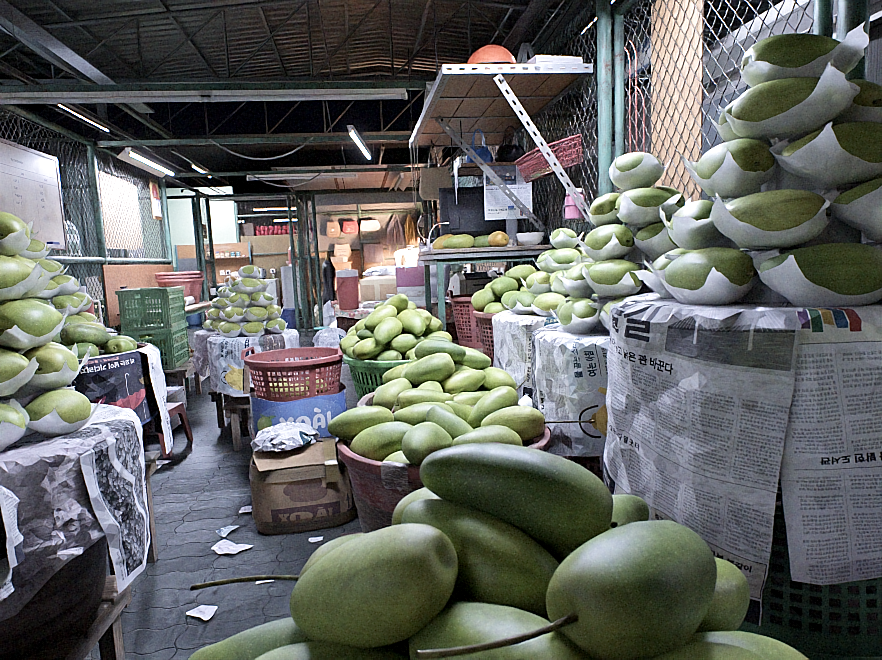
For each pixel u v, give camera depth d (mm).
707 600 442
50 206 4202
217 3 8554
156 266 6236
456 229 3670
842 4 1285
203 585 626
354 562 479
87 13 8306
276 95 3638
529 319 2052
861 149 865
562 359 1487
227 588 1989
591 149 6399
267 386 2692
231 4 8649
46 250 2602
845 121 948
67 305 2486
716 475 864
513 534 517
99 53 9656
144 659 1642
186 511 2645
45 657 1207
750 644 468
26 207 3892
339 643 481
